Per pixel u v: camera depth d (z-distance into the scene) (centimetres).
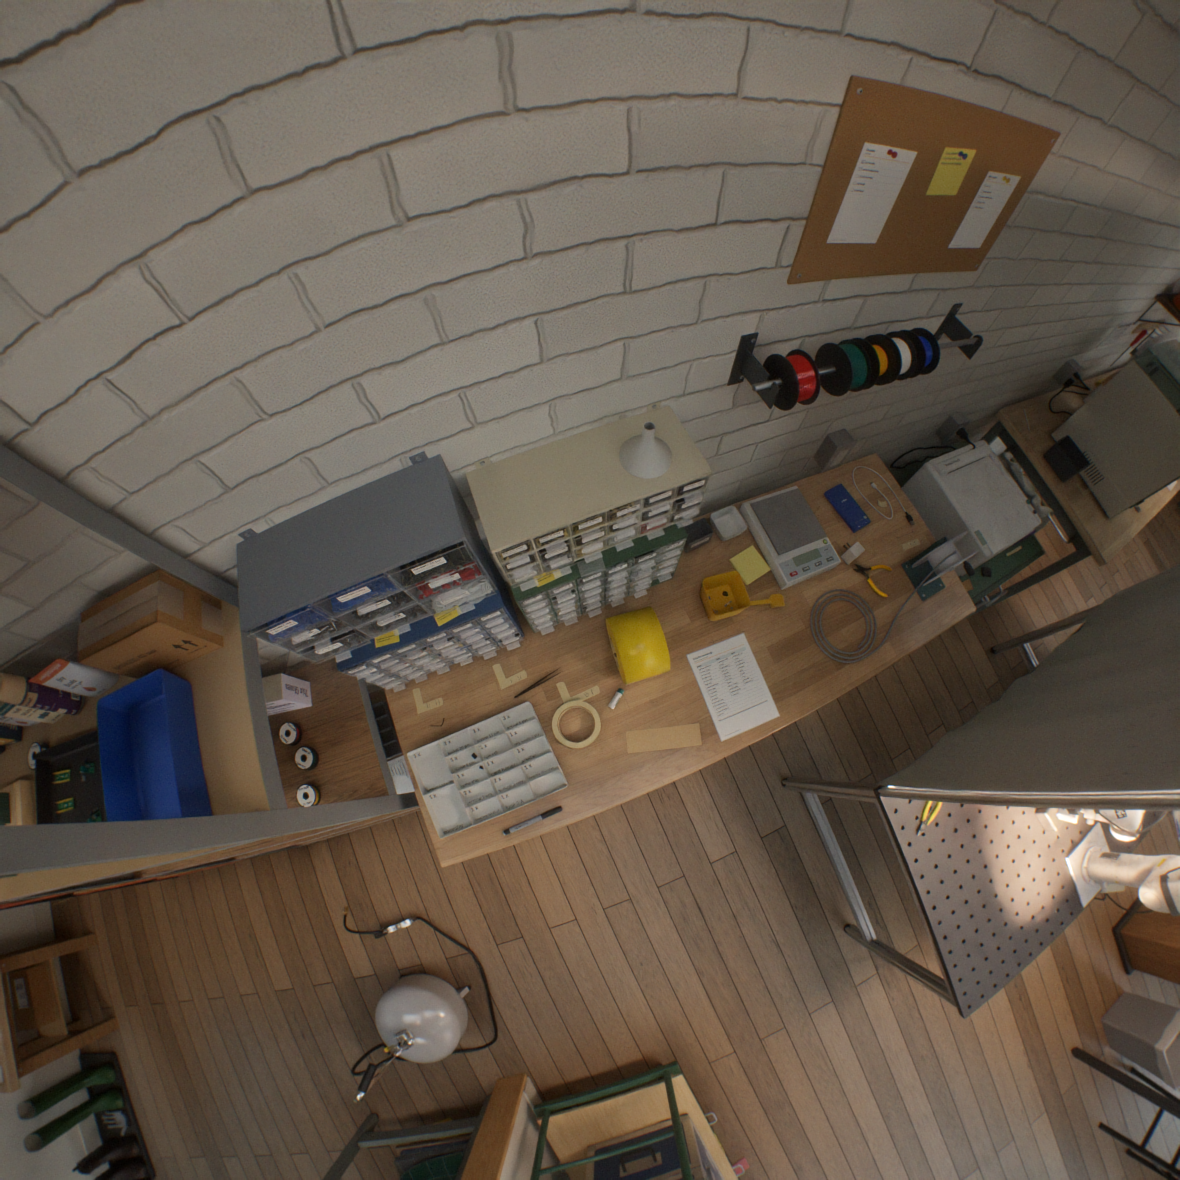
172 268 24.7
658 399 70.2
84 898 136.6
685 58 25.4
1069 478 117.3
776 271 52.7
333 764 90.2
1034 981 124.5
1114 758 44.5
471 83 23.4
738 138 33.8
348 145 24.1
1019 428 129.6
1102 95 28.8
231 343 33.6
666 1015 136.1
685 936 149.1
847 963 140.2
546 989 141.0
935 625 102.8
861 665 99.6
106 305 23.5
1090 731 55.8
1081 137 35.5
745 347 65.1
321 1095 114.2
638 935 149.7
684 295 52.3
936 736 174.9
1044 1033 112.6
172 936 136.5
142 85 13.4
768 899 153.4
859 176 39.9
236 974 133.6
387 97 22.0
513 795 90.3
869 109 31.6
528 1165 86.8
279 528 58.0
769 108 31.1
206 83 15.4
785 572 103.9
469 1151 88.5
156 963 129.7
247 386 38.5
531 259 40.8
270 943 141.5
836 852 141.5
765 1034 130.5
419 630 80.8
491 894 156.0
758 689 98.2
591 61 24.3
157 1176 82.3
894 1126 105.4
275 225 26.8
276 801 53.1
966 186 43.0
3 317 18.2
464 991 136.5
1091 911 133.2
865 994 133.8
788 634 102.9
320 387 43.5
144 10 10.2
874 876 153.9
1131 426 95.7
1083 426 113.3
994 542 110.8
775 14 22.3
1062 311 85.1
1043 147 36.8
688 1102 106.8
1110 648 80.3
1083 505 117.5
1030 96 29.9
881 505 115.9
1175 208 52.4
